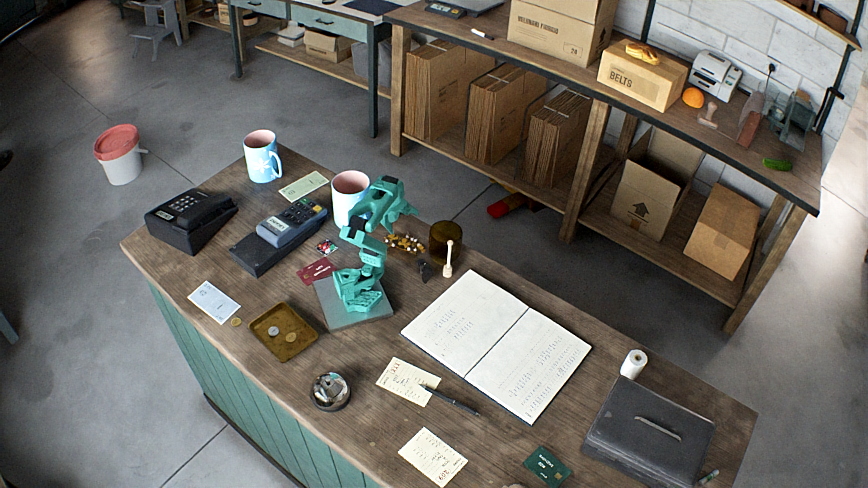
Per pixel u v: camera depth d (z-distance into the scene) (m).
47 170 2.972
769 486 1.806
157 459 1.785
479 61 2.996
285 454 1.552
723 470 0.968
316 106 3.484
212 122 3.336
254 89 3.639
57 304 2.227
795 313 2.483
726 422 1.050
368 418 1.039
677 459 0.908
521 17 2.234
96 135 3.250
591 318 1.240
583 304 2.464
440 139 2.986
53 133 3.295
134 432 1.846
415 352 1.153
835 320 2.457
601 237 2.777
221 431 1.914
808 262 2.772
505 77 2.673
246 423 1.671
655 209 2.437
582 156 2.362
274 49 3.699
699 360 2.267
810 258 2.799
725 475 0.959
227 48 4.150
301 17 2.966
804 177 1.838
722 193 2.503
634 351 1.111
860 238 3.002
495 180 3.000
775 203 2.479
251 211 1.420
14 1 5.093
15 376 1.896
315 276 1.276
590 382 1.121
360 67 3.367
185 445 1.848
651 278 2.600
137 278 2.394
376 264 1.185
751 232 2.315
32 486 1.548
